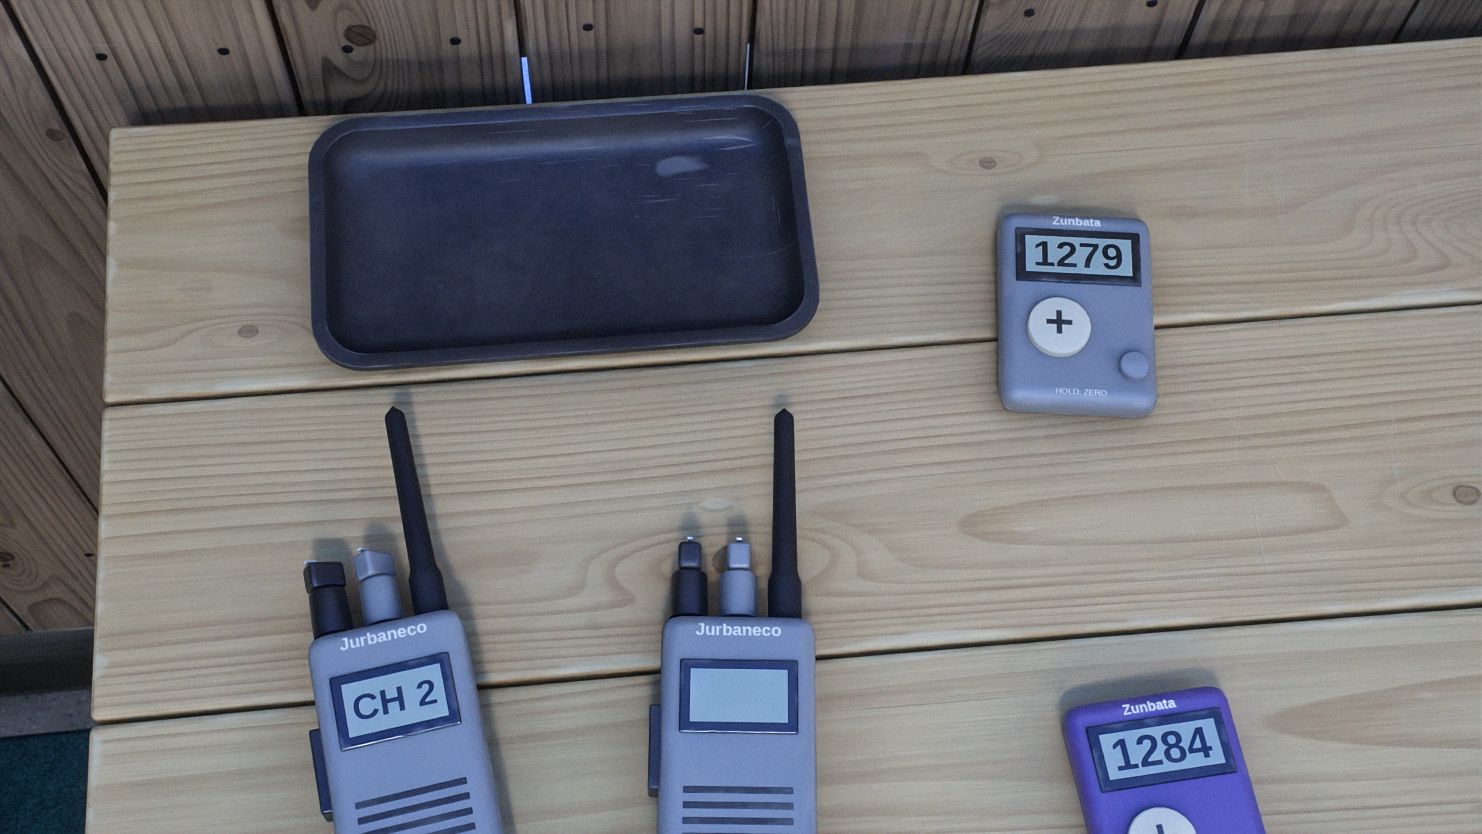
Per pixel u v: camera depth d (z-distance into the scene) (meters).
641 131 0.880
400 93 0.938
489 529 0.812
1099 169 0.891
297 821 0.761
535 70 0.931
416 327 0.844
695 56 0.933
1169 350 0.856
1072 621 0.805
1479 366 0.858
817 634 0.799
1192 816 0.754
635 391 0.839
